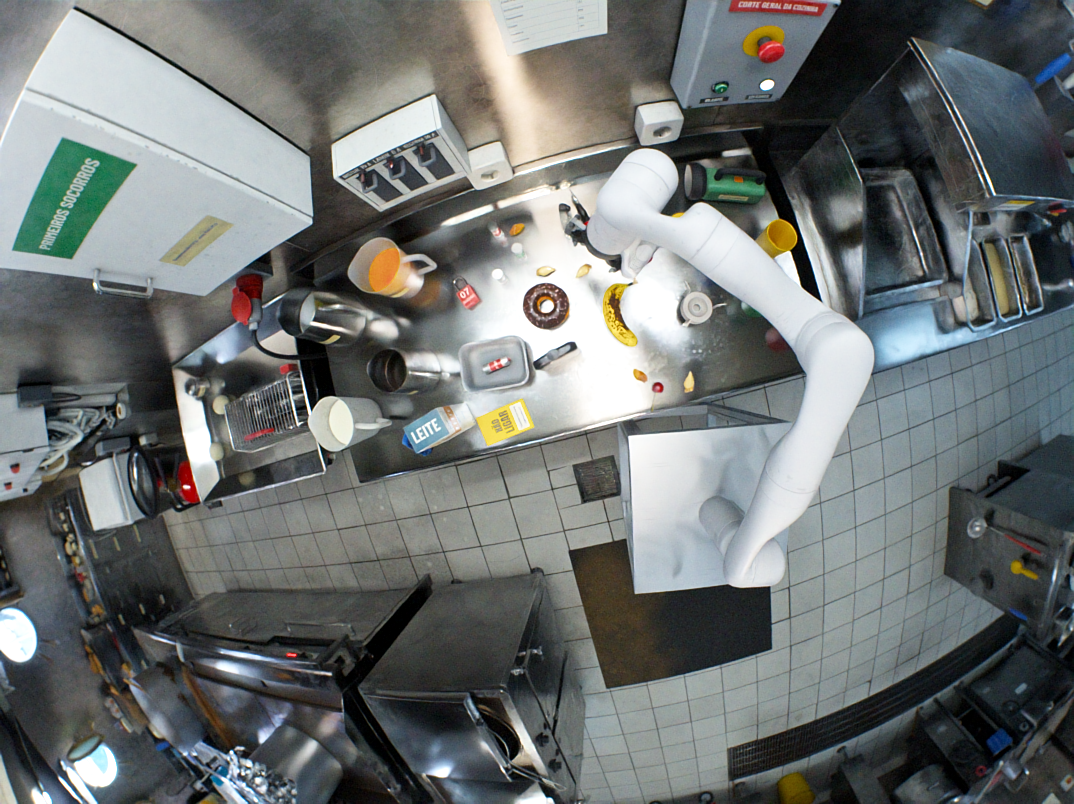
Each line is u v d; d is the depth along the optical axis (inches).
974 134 9.48
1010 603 38.69
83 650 47.32
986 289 24.90
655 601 70.59
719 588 68.89
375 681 41.62
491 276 33.22
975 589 49.11
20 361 14.60
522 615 54.31
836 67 17.18
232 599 73.56
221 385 41.41
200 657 45.11
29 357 15.47
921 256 27.40
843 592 66.04
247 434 37.64
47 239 6.42
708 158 29.91
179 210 11.53
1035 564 33.56
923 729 57.07
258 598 73.23
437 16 11.80
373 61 13.33
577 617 72.75
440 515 73.84
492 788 38.81
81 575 52.98
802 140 27.55
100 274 11.18
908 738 66.07
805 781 66.92
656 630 71.15
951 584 62.10
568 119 23.25
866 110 17.11
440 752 37.36
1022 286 25.03
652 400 32.67
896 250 27.87
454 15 12.03
